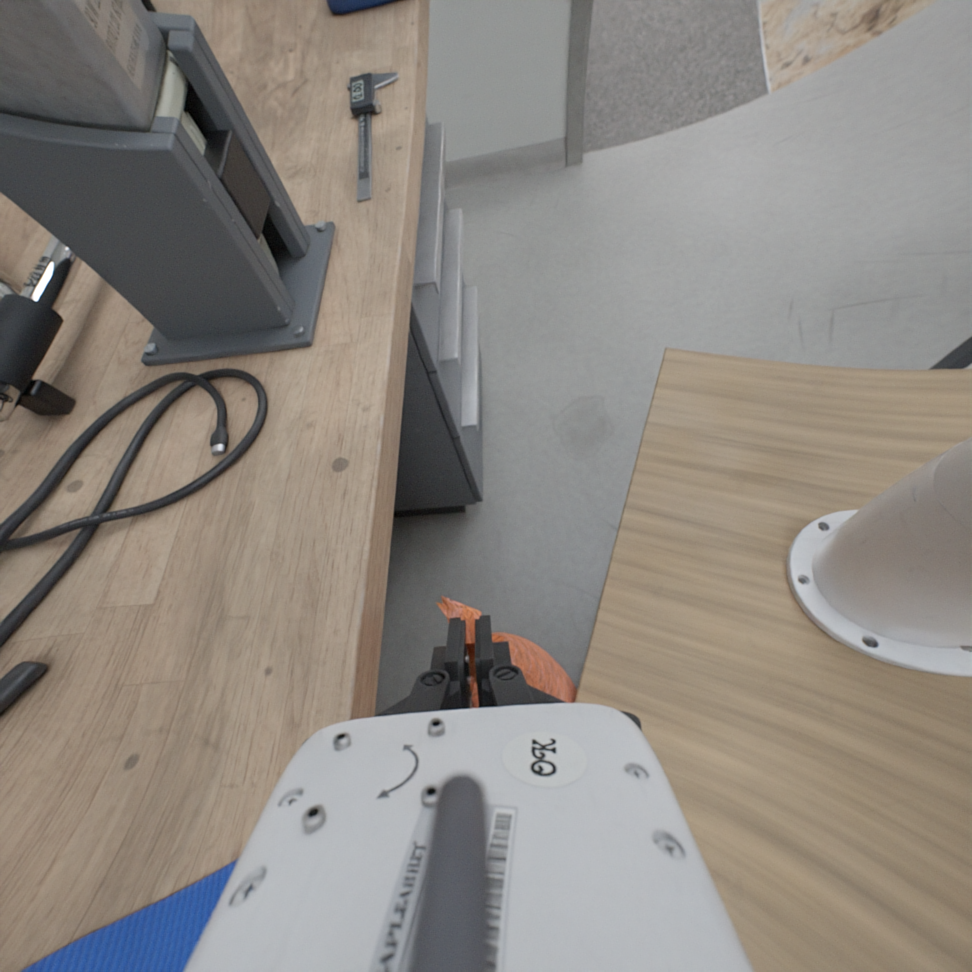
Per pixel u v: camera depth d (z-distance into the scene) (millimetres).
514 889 91
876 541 347
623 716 141
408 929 87
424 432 1019
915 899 355
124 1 374
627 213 1820
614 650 437
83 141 352
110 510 410
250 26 754
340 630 328
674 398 546
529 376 1554
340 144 615
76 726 331
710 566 456
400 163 575
